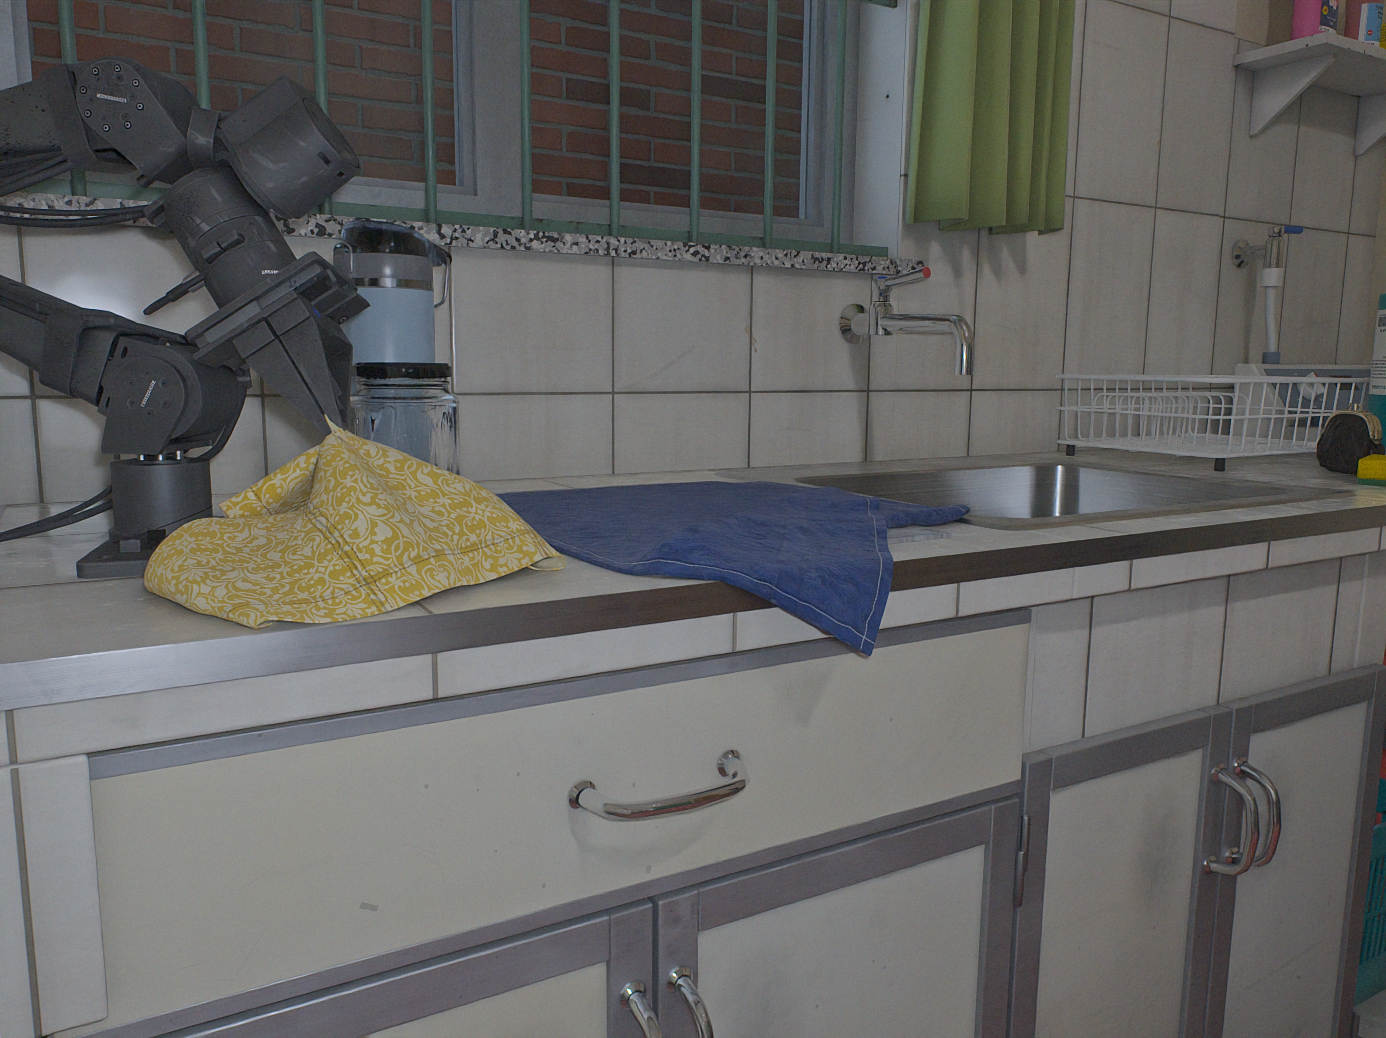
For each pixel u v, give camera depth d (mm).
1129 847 978
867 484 1318
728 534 728
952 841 844
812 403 1435
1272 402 1775
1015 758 869
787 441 1422
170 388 708
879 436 1503
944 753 825
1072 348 1683
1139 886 994
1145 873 996
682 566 686
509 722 631
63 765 501
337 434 671
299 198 708
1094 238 1675
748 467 1393
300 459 678
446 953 630
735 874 744
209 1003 563
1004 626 840
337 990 603
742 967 759
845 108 1527
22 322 711
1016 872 885
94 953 519
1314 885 1162
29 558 728
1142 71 1679
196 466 745
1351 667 1170
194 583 571
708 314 1333
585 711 657
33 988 507
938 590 779
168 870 544
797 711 744
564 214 1330
